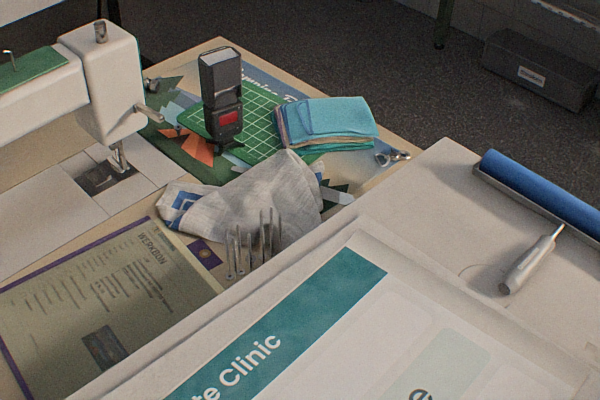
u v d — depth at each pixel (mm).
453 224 864
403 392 670
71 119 1199
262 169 1064
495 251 828
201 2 3311
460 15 3089
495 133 2511
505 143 2466
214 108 1064
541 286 784
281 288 776
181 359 699
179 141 1149
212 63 1037
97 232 983
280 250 932
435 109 2621
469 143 2460
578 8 2389
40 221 998
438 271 796
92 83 910
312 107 1186
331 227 858
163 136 1159
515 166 893
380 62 2881
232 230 964
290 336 723
